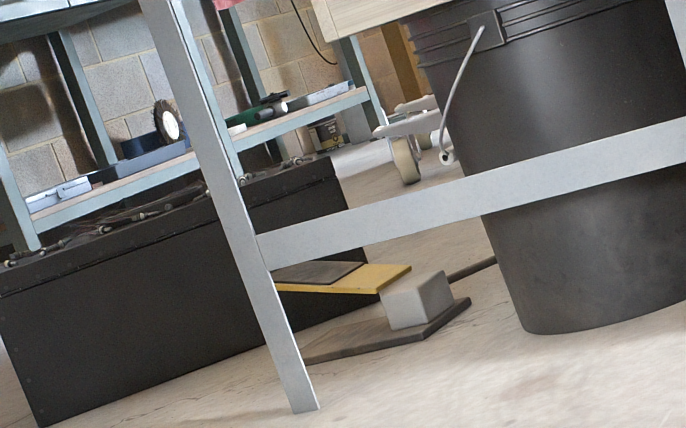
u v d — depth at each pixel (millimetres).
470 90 1491
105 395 2032
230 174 1525
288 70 6261
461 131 1533
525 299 1575
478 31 1440
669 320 1461
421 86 6579
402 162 3559
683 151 1326
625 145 1346
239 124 5349
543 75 1452
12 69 4835
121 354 2031
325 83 6496
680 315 1466
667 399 1208
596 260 1502
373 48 6916
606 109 1463
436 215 1446
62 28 4905
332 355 1811
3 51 4814
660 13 1492
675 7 1285
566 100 1457
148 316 2034
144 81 5418
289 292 2084
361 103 5733
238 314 2068
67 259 1995
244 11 6060
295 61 6328
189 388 1948
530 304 1570
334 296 2103
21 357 1994
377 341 1780
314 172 2072
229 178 1527
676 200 1505
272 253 1537
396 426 1407
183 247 2036
